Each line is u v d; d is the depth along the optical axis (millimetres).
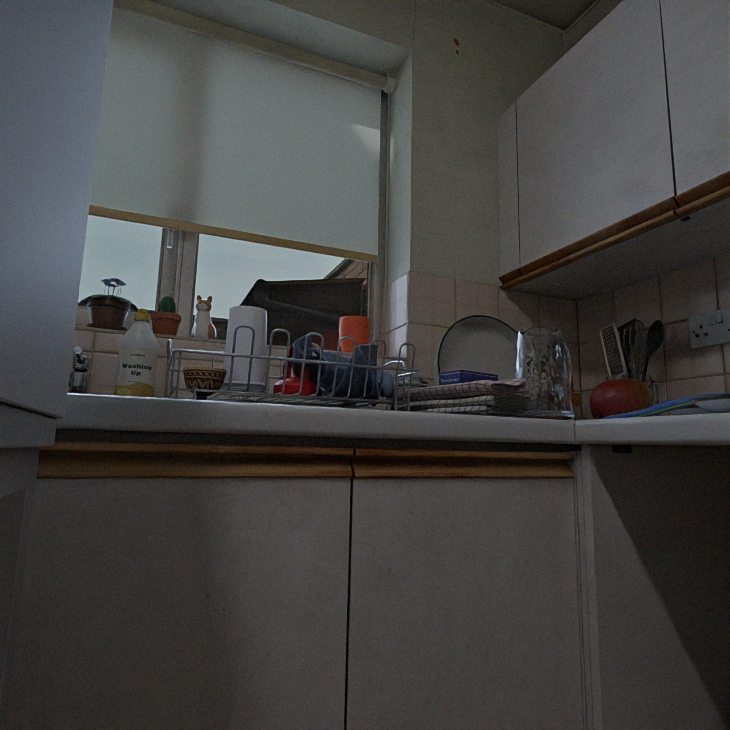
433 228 1567
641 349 1493
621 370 1409
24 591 564
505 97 1757
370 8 1593
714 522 946
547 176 1470
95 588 589
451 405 953
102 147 1378
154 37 1475
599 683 801
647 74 1184
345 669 684
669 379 1404
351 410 725
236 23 1544
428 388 996
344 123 1675
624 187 1217
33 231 318
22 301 307
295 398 958
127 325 1385
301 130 1612
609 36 1300
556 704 800
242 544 657
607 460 869
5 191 254
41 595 569
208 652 624
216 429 649
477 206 1644
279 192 1554
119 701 583
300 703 657
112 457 624
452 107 1662
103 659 583
